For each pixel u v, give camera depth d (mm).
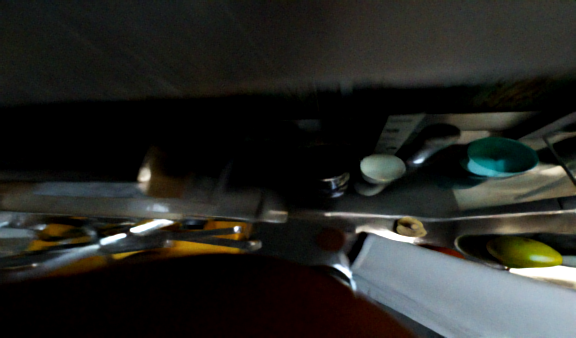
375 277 198
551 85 254
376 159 300
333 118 341
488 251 238
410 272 187
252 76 52
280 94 297
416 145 291
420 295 166
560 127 298
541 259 188
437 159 335
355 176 337
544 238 239
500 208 279
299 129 384
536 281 138
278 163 374
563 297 126
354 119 340
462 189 301
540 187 288
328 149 290
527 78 244
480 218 275
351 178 336
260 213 321
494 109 308
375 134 262
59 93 63
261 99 311
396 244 210
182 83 56
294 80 53
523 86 258
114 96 64
